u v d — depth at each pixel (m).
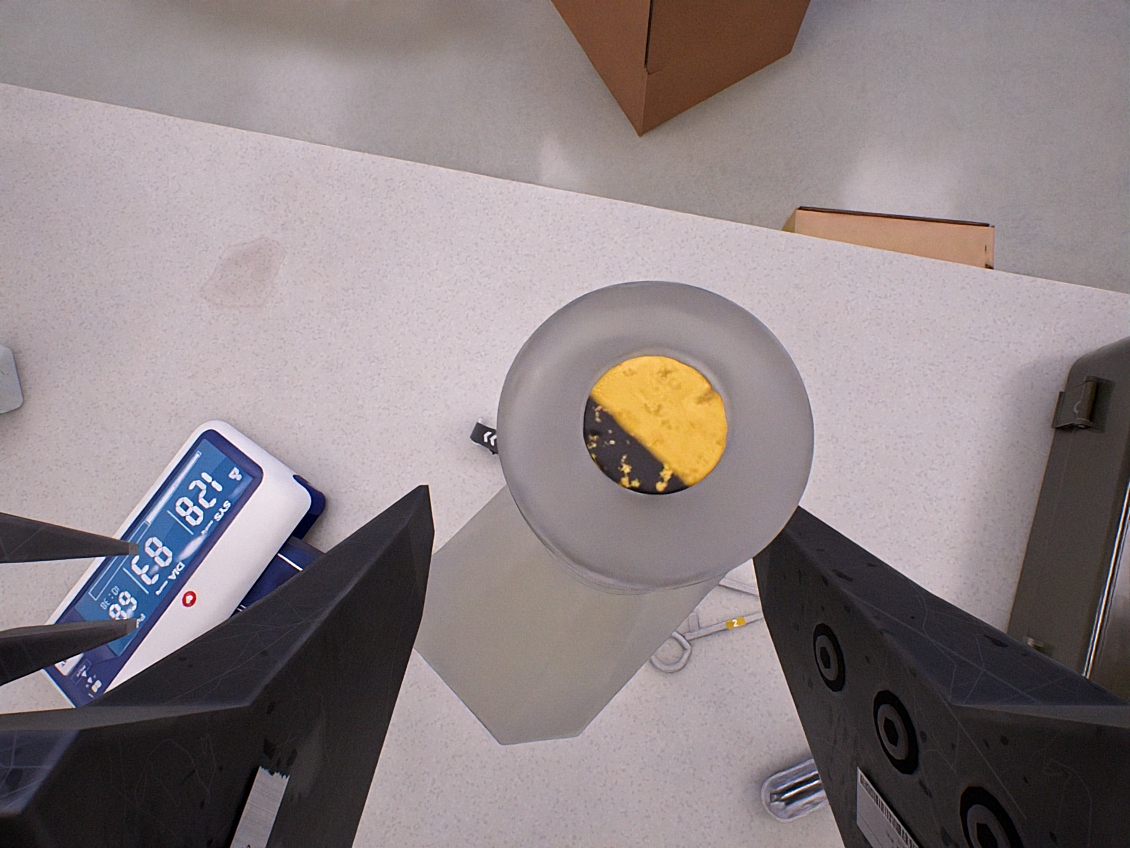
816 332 0.501
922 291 0.502
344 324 0.521
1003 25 1.357
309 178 0.545
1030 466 0.476
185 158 0.554
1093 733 0.052
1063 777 0.056
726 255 0.515
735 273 0.512
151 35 1.457
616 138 1.358
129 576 0.475
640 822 0.449
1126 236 1.268
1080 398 0.450
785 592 0.106
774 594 0.111
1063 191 1.290
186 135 0.558
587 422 0.066
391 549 0.105
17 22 1.480
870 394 0.491
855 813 0.090
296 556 0.468
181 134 0.558
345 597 0.091
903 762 0.078
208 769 0.066
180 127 0.559
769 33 1.267
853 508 0.477
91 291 0.537
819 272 0.509
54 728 0.052
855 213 1.177
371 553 0.101
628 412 0.066
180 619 0.456
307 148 0.550
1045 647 0.413
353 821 0.097
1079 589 0.401
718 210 1.320
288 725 0.079
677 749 0.455
